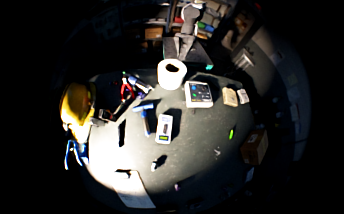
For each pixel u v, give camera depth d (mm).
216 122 437
